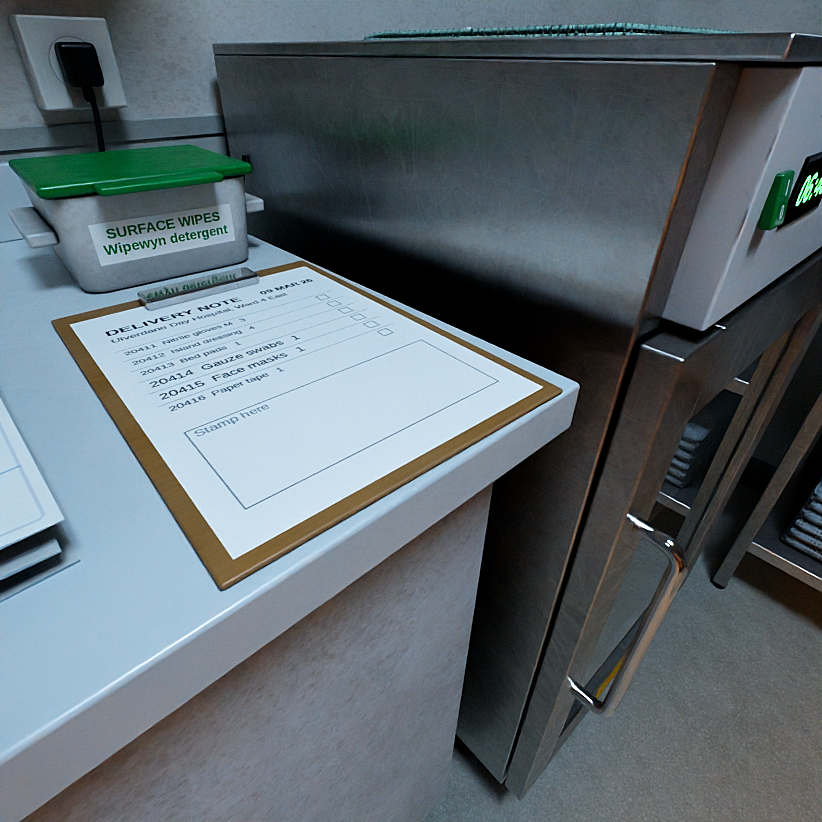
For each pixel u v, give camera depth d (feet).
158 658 0.601
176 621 0.636
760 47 0.834
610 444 1.355
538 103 1.146
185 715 0.933
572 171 1.148
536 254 1.300
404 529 0.859
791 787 2.972
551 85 1.110
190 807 1.076
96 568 0.700
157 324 1.297
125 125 2.060
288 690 1.141
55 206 1.320
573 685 2.080
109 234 1.417
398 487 0.826
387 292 1.818
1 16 1.708
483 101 1.247
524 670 2.095
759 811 2.877
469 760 3.072
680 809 2.881
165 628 0.628
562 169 1.164
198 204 1.527
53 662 0.592
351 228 1.832
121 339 1.228
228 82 2.070
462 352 1.188
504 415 0.984
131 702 0.600
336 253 1.962
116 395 1.031
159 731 0.903
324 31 2.443
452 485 0.907
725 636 3.744
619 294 1.176
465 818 2.839
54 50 1.730
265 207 2.232
